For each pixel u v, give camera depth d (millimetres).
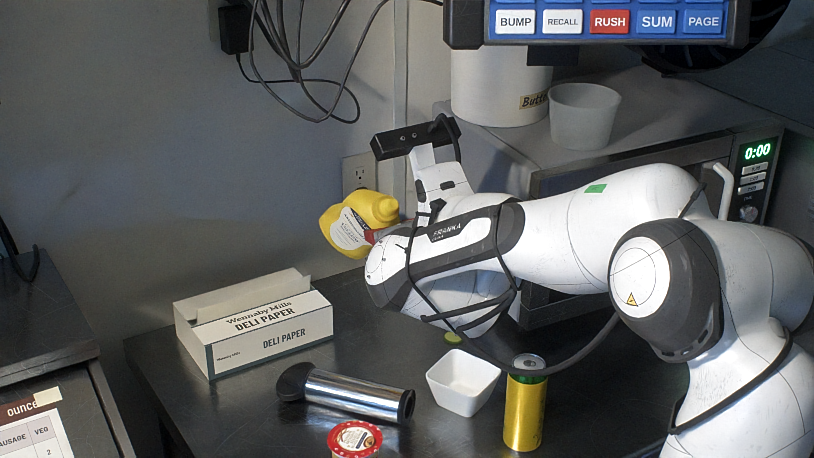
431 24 1668
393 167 1756
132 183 1493
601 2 984
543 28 989
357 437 1214
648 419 1417
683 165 1548
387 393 1383
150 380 1486
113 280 1547
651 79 1793
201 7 1431
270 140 1593
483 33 992
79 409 1187
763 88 1828
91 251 1504
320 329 1565
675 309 768
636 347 1575
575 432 1391
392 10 1613
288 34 1528
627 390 1477
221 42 1455
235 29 1433
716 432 778
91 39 1364
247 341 1494
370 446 1199
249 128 1562
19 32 1308
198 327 1498
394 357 1544
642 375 1510
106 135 1437
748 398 764
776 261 812
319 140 1645
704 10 991
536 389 1293
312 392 1414
